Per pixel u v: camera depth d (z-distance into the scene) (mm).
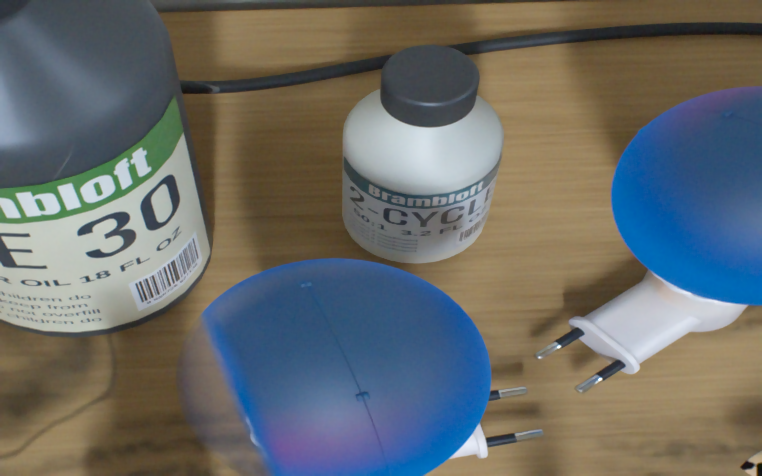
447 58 446
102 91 385
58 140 383
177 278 502
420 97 438
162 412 505
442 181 469
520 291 532
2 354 515
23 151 381
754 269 419
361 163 472
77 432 501
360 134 471
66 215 418
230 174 555
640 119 572
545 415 508
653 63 586
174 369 514
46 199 405
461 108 445
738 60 588
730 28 589
